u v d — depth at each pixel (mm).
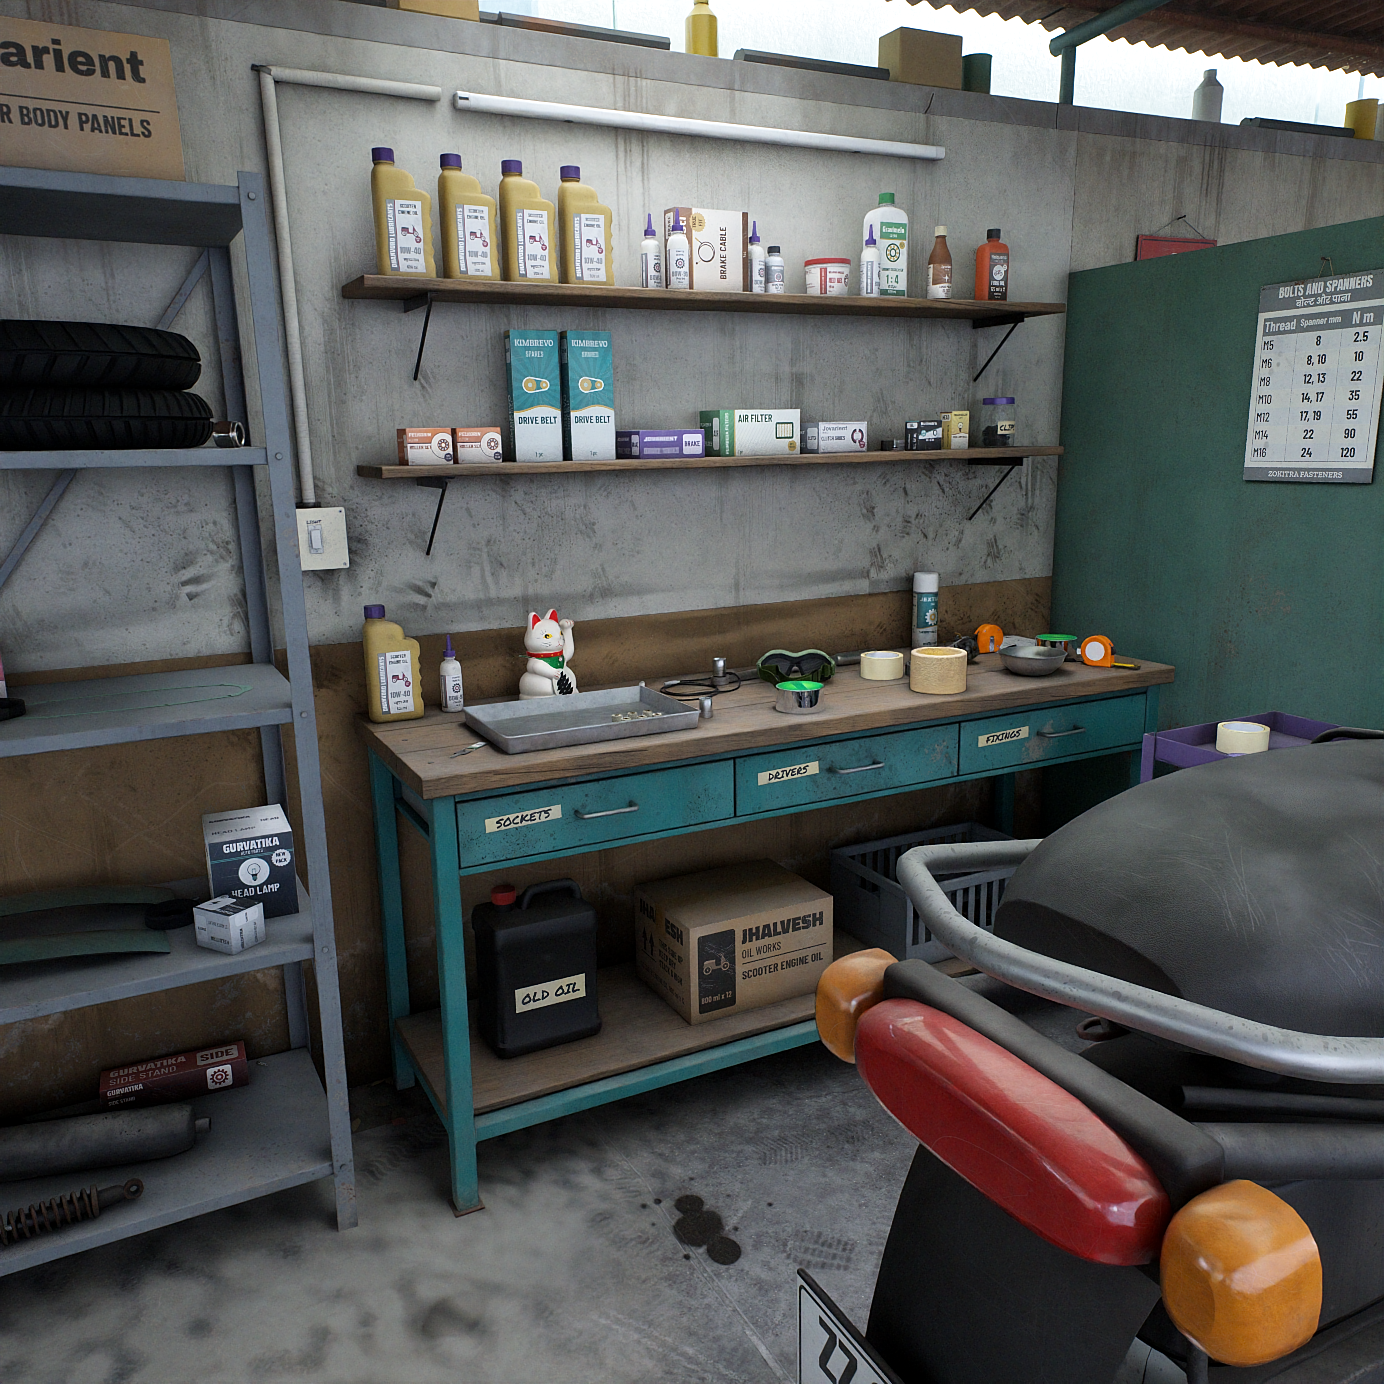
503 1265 2074
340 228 2302
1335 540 2570
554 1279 2038
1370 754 762
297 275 2282
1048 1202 552
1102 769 3235
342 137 2275
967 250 2982
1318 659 2637
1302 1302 494
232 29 2161
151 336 1835
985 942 587
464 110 2367
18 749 1789
